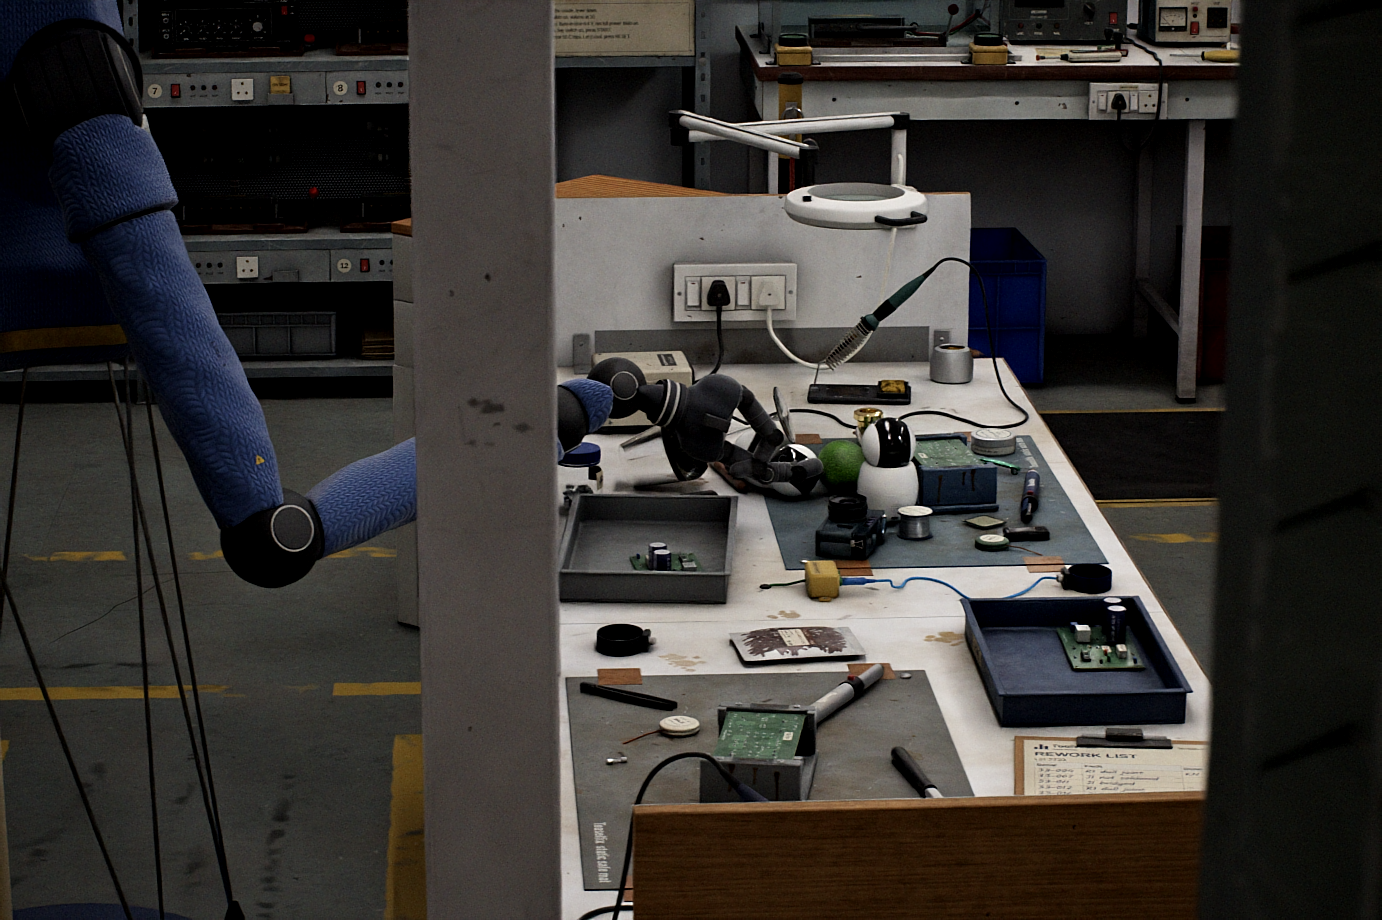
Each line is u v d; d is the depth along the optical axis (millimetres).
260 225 7950
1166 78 7742
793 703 3582
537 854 2421
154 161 3821
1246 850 673
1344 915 677
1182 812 2608
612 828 3234
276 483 3826
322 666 6126
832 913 2613
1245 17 657
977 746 3458
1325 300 642
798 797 3244
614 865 3143
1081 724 3515
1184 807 2607
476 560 2359
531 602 2370
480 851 2418
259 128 8264
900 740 3471
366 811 5428
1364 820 672
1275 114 634
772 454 4180
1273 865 673
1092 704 3510
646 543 4143
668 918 2605
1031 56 7854
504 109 2276
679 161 8487
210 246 7887
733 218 4990
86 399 8018
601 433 4663
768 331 5039
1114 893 2623
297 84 7798
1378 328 644
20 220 3948
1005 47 7706
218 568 6705
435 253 2299
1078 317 8659
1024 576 4024
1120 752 3427
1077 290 8640
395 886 5124
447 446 2336
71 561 6748
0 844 4198
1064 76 7726
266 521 3812
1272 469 651
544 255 2304
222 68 7777
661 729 3490
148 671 6094
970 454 4343
